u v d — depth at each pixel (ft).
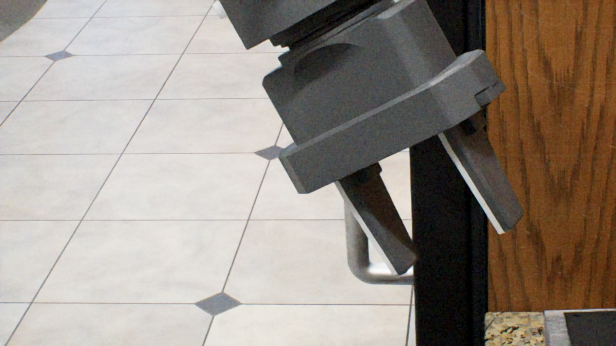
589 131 3.129
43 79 14.061
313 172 2.319
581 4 3.016
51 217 11.043
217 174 11.643
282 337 9.147
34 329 9.422
